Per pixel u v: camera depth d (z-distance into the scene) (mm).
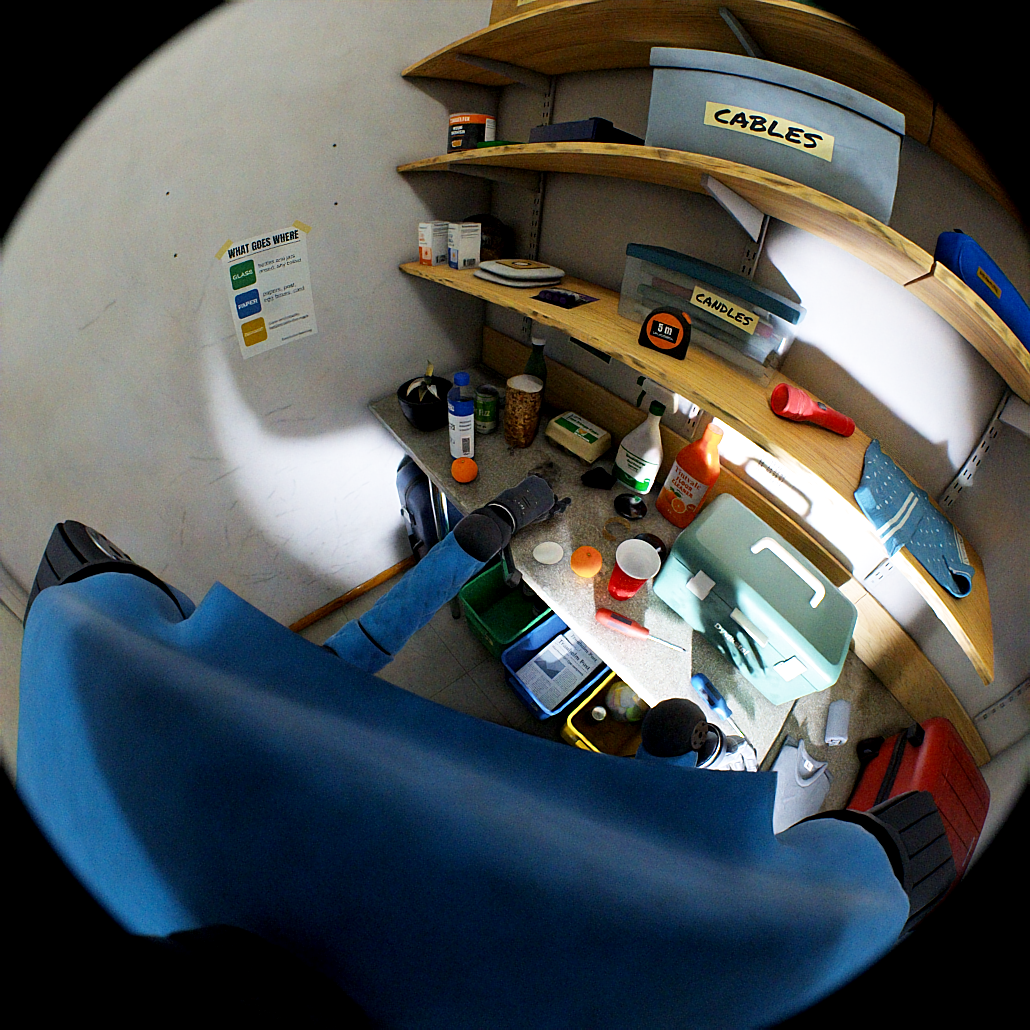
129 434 520
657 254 456
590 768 110
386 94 420
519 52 310
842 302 369
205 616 129
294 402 858
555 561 674
